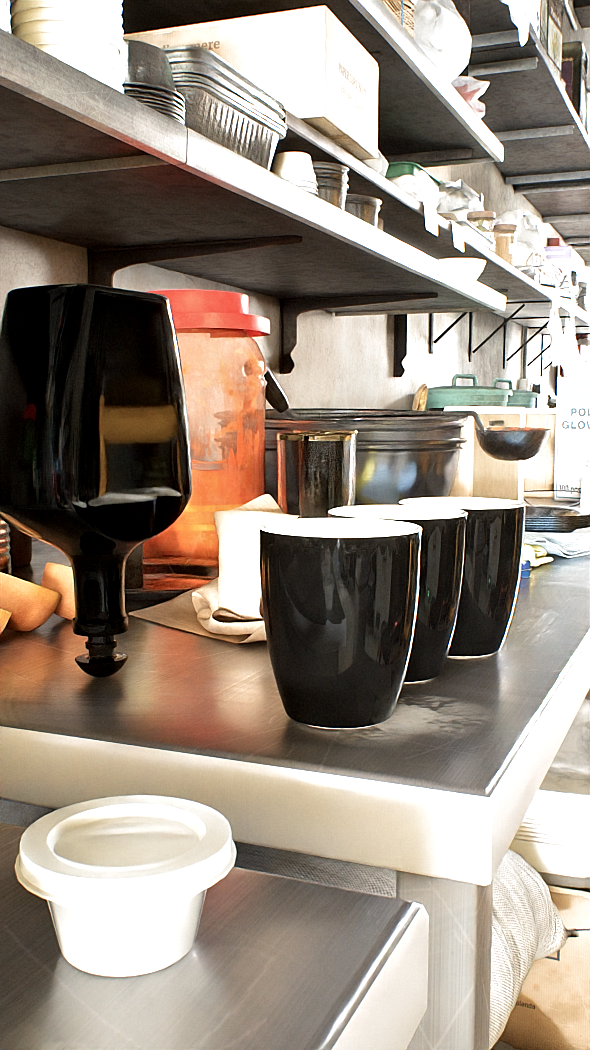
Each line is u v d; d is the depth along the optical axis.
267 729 0.521
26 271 1.256
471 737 0.510
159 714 0.546
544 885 1.206
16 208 1.102
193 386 1.660
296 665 0.512
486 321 3.613
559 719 0.611
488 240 2.002
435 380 3.022
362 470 1.262
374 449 1.258
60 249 1.317
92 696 0.580
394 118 1.746
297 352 2.052
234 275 1.630
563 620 0.801
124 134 0.774
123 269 1.455
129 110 0.776
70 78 0.706
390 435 1.261
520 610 0.841
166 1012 0.275
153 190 1.010
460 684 0.610
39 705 0.562
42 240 1.282
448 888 0.462
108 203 1.073
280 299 1.957
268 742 0.500
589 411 1.837
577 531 1.414
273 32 1.153
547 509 1.445
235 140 0.992
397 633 0.511
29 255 1.260
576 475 1.865
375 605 0.500
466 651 0.673
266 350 1.915
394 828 0.452
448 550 0.596
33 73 0.669
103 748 0.508
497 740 0.505
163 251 1.339
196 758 0.489
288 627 0.509
